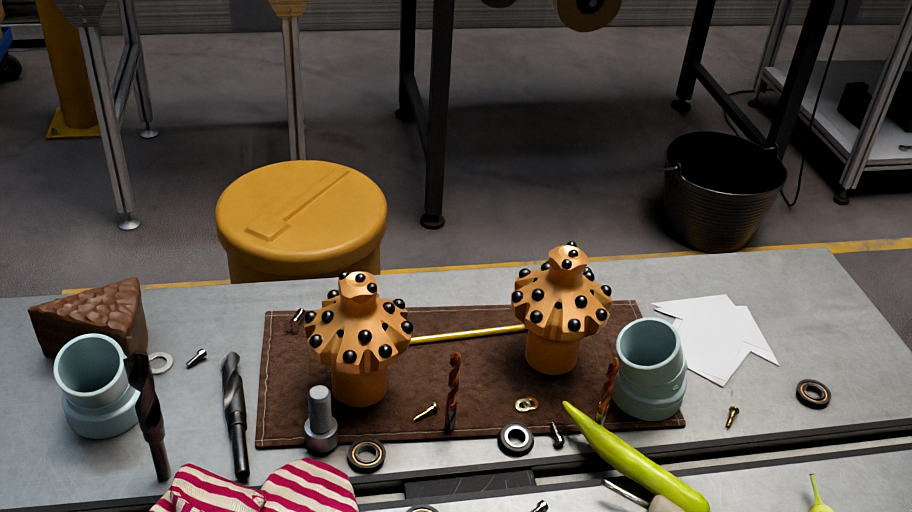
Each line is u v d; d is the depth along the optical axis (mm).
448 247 2345
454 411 788
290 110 2190
